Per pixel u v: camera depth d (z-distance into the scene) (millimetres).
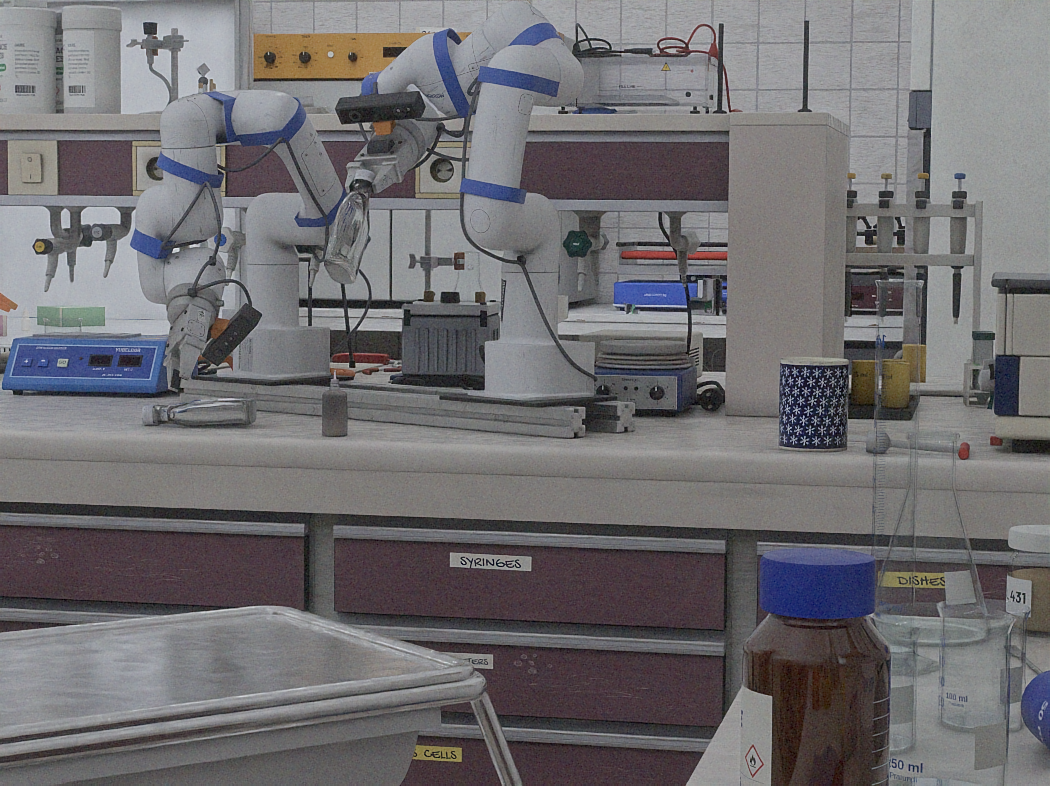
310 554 3010
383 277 6778
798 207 3323
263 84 6811
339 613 2996
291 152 3253
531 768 2944
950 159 5567
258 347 3402
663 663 2896
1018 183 5537
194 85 6481
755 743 1042
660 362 3393
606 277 7386
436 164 3502
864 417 3331
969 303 5583
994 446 2947
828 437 2852
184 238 3251
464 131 3155
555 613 2921
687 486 2849
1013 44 5515
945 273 5590
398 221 6755
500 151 2969
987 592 2803
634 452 2861
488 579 2937
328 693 1978
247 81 6390
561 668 2925
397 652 2176
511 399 3060
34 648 2182
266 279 3414
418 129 3144
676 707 2897
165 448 2990
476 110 2997
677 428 3158
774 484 2825
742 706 1055
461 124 3462
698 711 2891
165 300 3267
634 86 3420
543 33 3056
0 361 4158
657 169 3419
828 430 2851
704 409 3451
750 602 2890
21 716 1887
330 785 2037
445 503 2925
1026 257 5546
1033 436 2839
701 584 2878
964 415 3414
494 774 2955
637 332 4005
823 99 7195
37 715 1891
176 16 6466
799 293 3332
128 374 3605
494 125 2969
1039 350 2826
